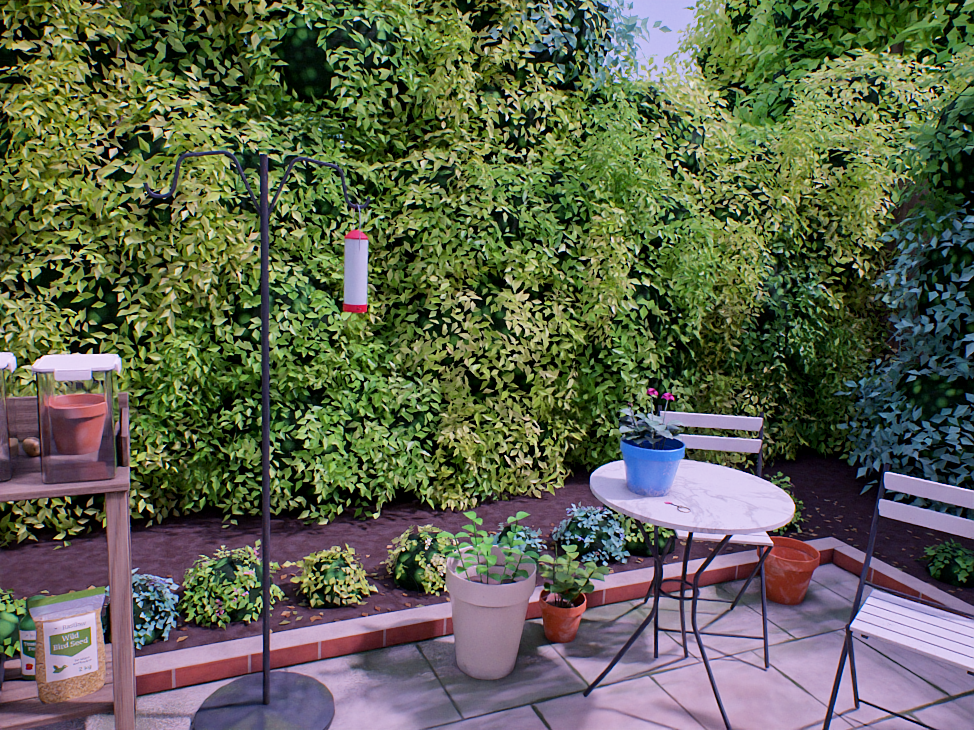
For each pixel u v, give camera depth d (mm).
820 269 4698
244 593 2705
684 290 4202
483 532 2582
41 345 3136
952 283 3889
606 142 3914
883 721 2443
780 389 4933
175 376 3309
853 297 5092
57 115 3148
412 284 3875
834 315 5065
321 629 2647
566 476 4406
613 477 2414
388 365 3748
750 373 4670
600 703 2448
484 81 3944
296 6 3547
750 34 11604
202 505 3458
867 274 4865
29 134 3014
